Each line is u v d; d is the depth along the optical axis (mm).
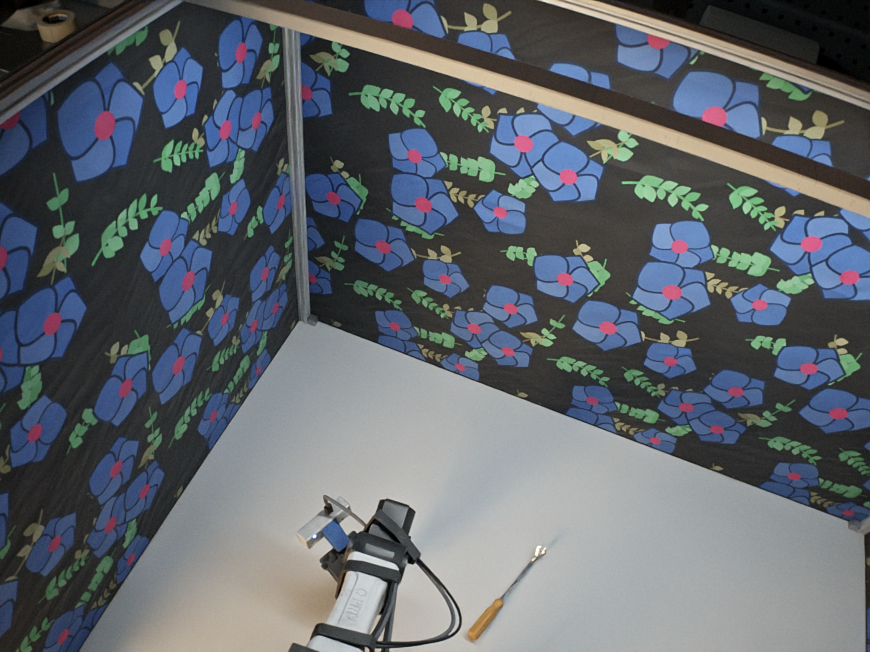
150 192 766
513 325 1222
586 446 1322
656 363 1154
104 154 665
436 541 1161
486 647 1054
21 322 633
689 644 1088
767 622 1124
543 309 1162
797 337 994
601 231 993
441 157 1003
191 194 853
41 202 603
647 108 557
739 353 1064
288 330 1398
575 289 1099
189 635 1010
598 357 1199
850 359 983
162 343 918
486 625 1060
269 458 1225
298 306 1400
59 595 867
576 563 1163
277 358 1371
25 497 729
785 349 1020
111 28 580
